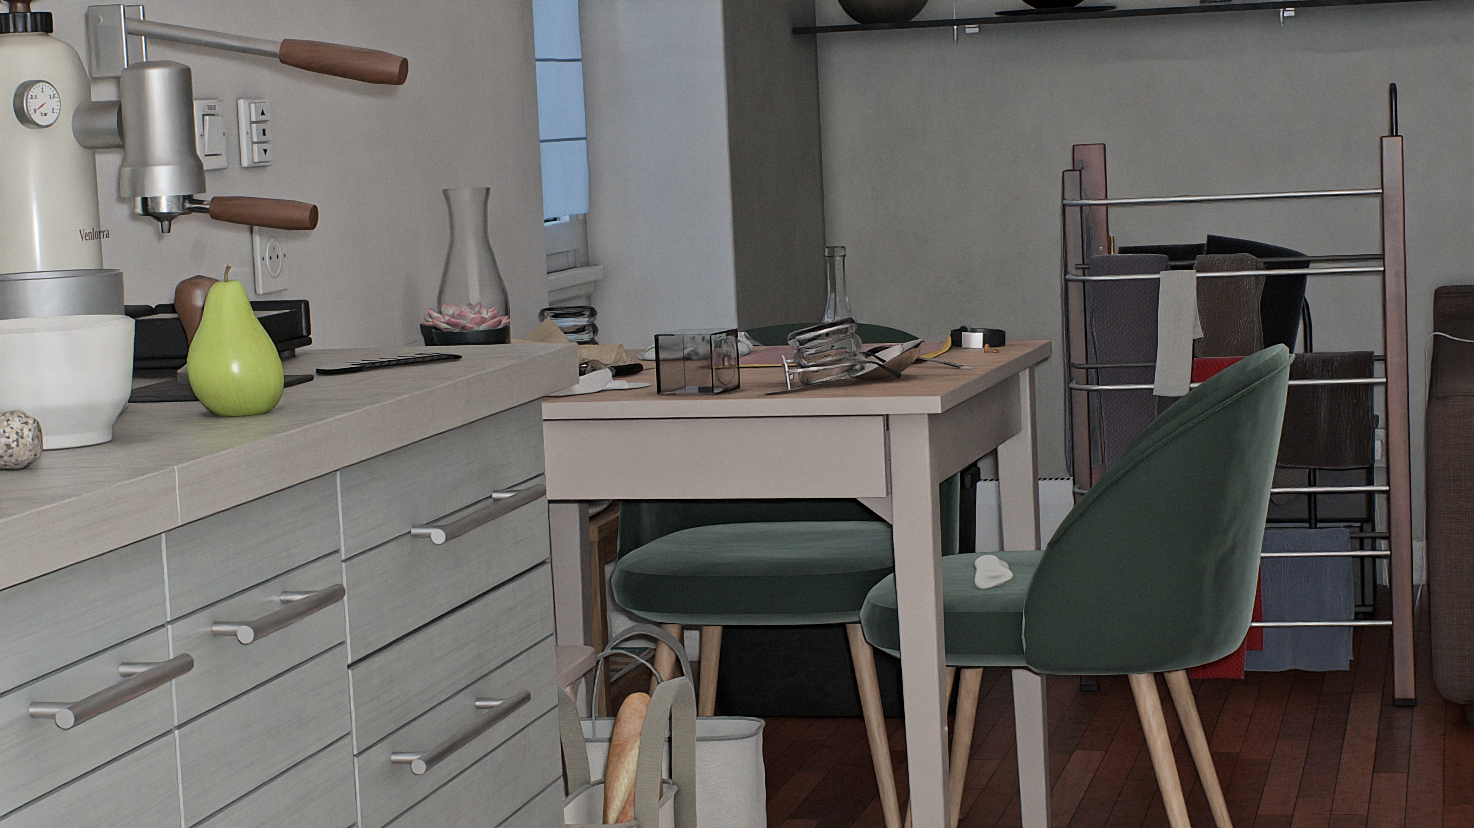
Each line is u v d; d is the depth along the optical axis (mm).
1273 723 5005
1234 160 6300
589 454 3601
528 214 4467
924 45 6435
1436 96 6182
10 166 2508
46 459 1870
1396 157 4990
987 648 3638
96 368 1916
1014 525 4133
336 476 2153
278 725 2035
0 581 1581
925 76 6442
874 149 6489
